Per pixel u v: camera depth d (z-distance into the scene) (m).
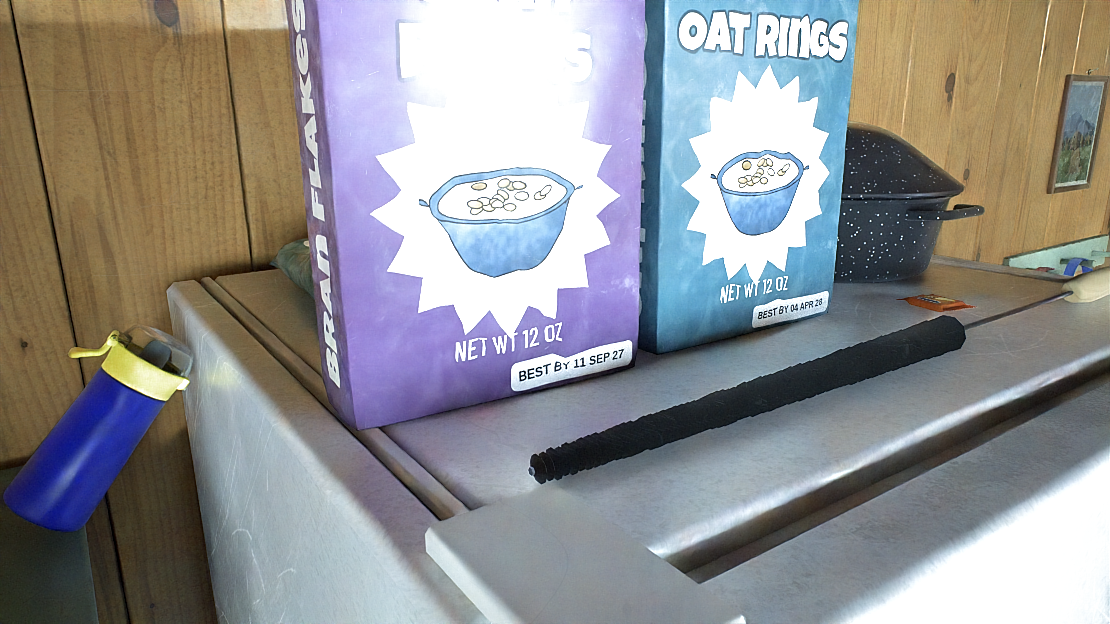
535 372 0.452
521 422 0.412
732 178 0.520
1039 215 1.962
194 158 0.803
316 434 0.400
